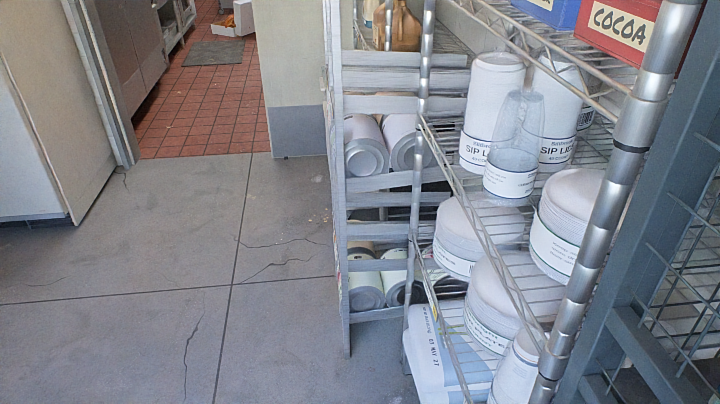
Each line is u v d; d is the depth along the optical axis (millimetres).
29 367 1697
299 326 1849
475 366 1287
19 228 2394
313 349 1756
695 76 315
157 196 2637
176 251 2235
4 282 2065
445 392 1319
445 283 1605
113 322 1871
